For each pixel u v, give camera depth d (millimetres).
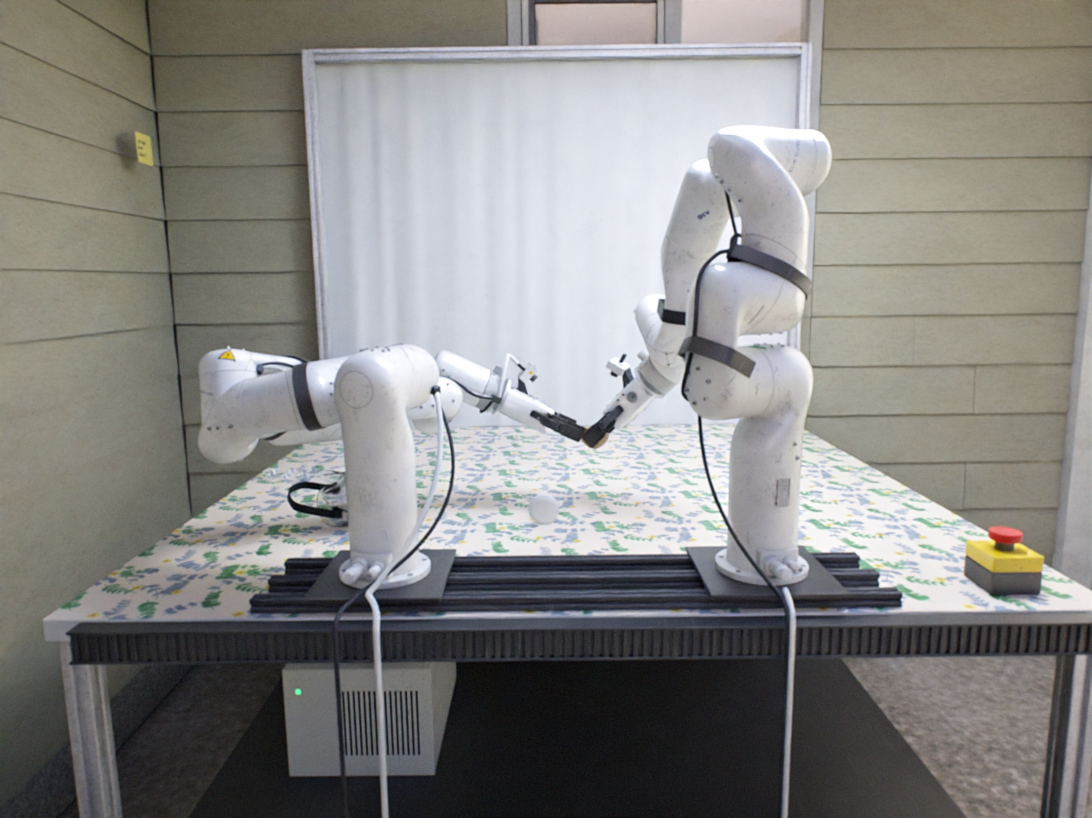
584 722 1591
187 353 2222
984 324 2231
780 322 942
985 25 2096
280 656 934
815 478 1599
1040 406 2266
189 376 2236
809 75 2032
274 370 1198
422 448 1940
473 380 1353
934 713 1998
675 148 2096
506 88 2074
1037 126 2141
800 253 934
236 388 1035
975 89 2122
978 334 2234
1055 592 1006
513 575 1036
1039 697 2067
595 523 1319
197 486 2287
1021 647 929
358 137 2095
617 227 2129
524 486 1565
